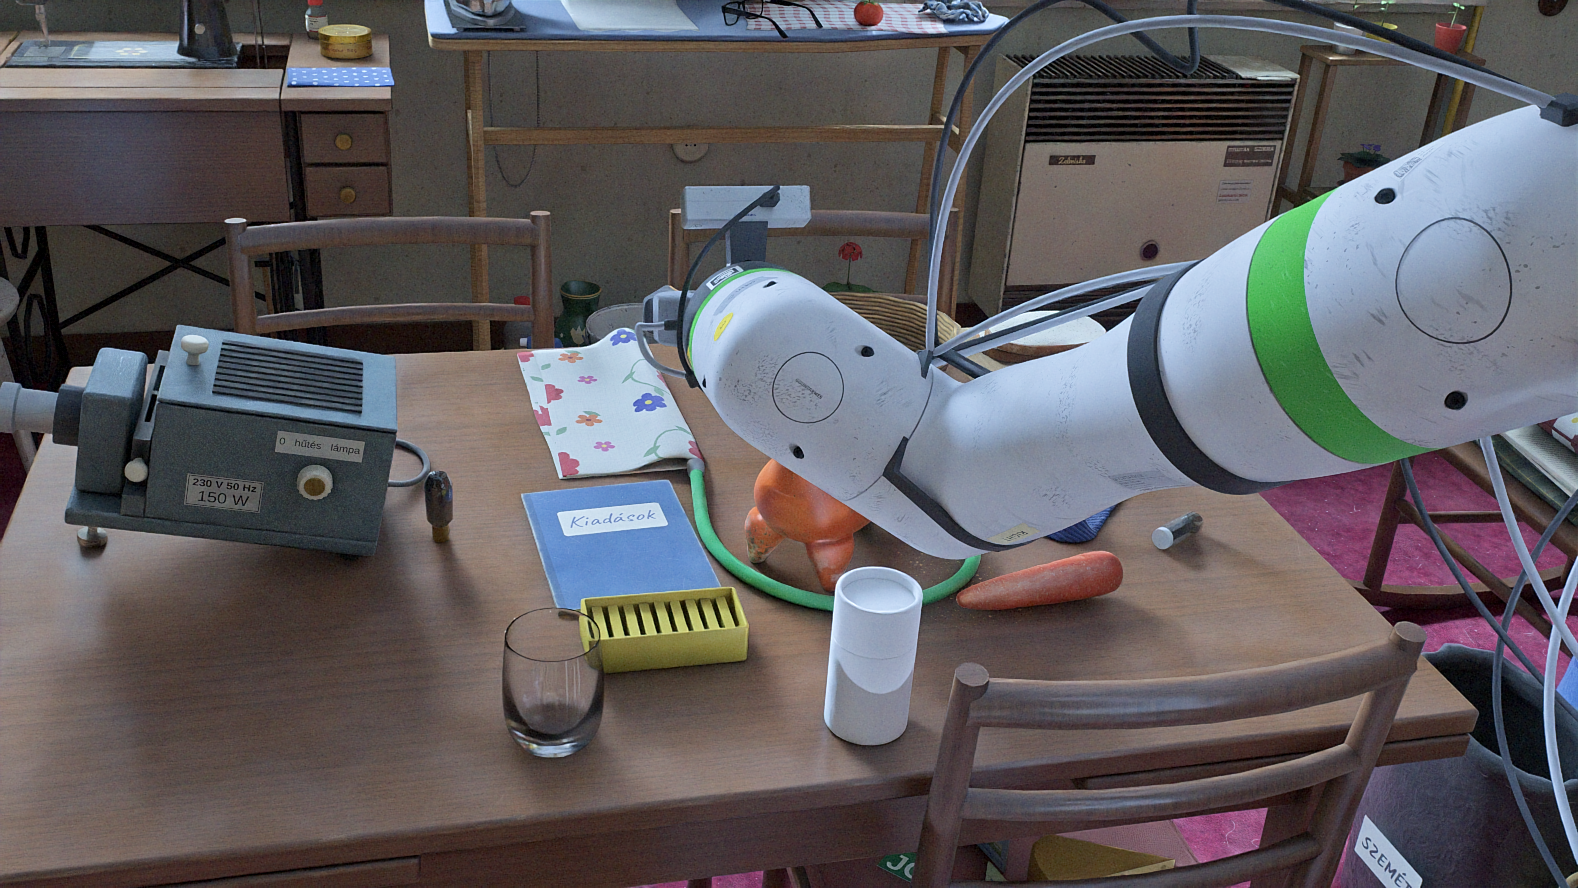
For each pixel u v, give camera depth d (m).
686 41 2.797
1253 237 0.690
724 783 1.110
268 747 1.113
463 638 1.249
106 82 2.591
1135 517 1.499
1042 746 1.171
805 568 1.377
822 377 0.890
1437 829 1.870
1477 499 3.206
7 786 1.060
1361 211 0.621
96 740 1.108
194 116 2.593
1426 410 0.617
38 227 2.961
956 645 1.284
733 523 1.440
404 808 1.065
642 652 1.216
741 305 0.922
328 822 1.048
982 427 0.865
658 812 1.089
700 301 1.024
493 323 3.491
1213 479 0.735
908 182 3.581
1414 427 0.631
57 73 2.621
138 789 1.065
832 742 1.160
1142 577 1.400
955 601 1.344
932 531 0.934
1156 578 1.400
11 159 2.555
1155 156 3.429
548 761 1.119
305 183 2.682
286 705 1.158
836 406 0.895
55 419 1.257
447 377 1.680
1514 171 0.560
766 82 3.386
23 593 1.266
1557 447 2.369
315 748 1.116
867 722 1.148
